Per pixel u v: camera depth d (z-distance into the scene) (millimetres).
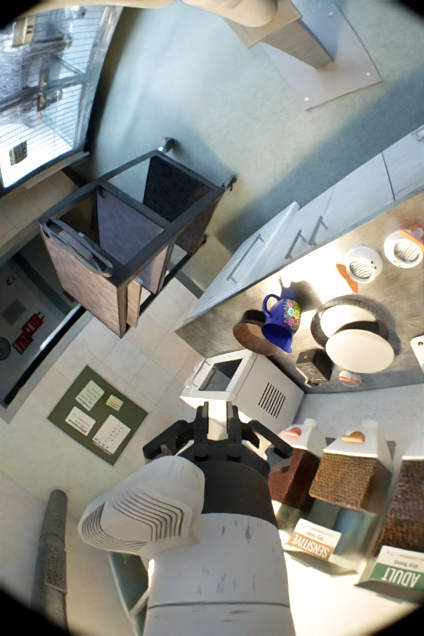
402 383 688
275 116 1021
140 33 820
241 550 76
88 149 1729
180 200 1543
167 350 2181
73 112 1318
